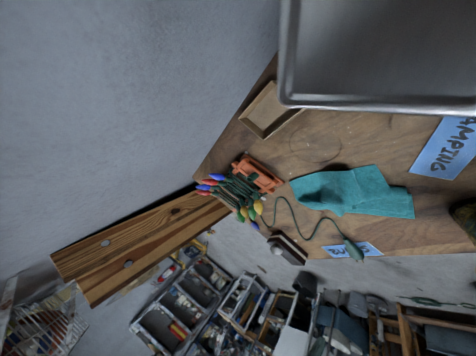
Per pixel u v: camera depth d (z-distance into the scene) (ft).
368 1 0.216
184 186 2.103
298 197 1.168
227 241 10.030
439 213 0.825
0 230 0.635
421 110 0.243
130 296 11.007
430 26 0.203
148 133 0.707
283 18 0.264
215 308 12.611
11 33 0.264
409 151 0.748
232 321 8.482
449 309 4.581
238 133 1.196
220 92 0.792
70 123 0.451
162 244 1.510
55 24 0.285
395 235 1.013
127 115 0.553
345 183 0.875
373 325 6.102
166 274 12.254
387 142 0.772
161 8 0.361
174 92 0.600
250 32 0.587
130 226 1.489
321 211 1.204
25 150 0.436
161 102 0.601
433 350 4.234
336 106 0.294
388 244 1.073
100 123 0.512
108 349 9.285
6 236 0.689
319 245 1.428
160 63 0.469
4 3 0.238
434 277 4.269
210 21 0.458
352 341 5.491
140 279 11.596
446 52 0.207
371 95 0.266
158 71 0.487
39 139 0.435
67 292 5.882
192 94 0.673
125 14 0.332
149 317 10.777
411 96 0.244
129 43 0.379
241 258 10.410
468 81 0.211
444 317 4.824
